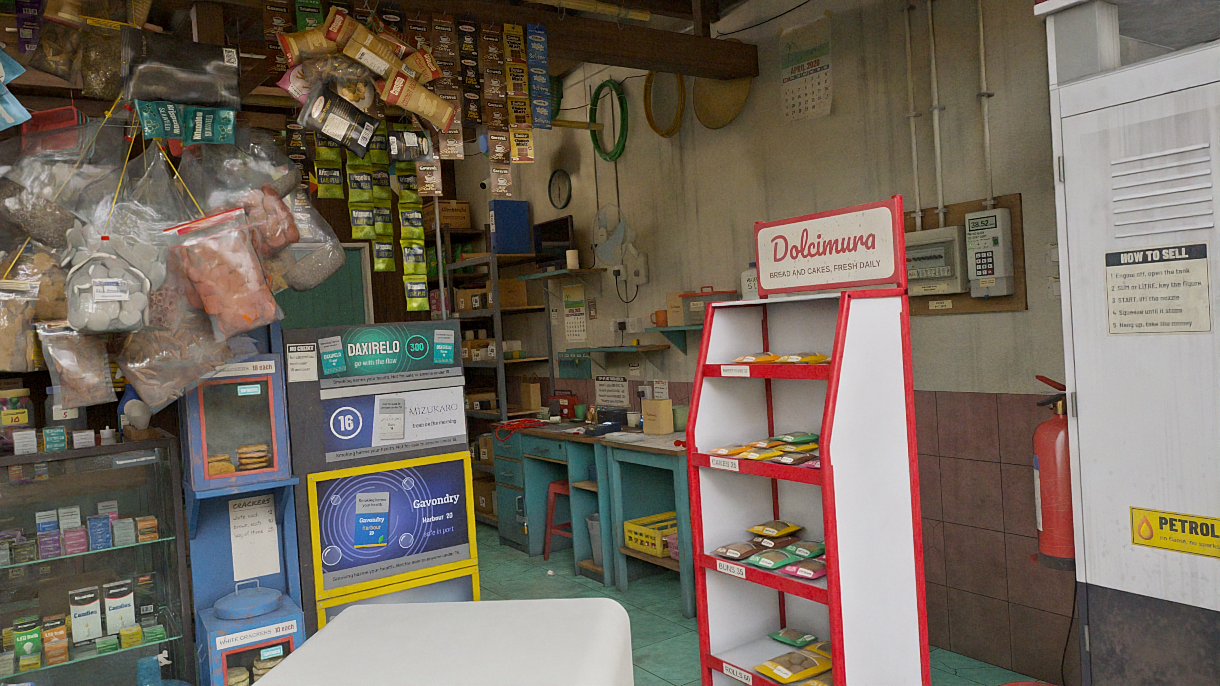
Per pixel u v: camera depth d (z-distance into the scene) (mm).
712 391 2445
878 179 3439
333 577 2876
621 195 4928
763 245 2528
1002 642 3122
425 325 3069
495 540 5516
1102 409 2043
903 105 3319
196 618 2611
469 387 6313
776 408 2548
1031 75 2893
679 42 3699
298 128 3104
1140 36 2314
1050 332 2898
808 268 2388
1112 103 1981
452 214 6333
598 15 5015
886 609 2095
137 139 5602
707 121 4161
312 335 2854
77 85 4538
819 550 2312
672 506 4624
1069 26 2050
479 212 6486
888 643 2097
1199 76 1832
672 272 4583
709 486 2433
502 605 1461
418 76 2535
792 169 3820
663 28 4510
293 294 6194
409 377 3033
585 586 4427
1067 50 2058
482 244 6479
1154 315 1934
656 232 4677
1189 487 1899
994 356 3073
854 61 3499
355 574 2916
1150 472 1964
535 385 5672
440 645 1293
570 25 3400
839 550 2009
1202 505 1880
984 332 3099
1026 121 2918
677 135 4472
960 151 3131
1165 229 1902
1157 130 1905
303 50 2388
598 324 5219
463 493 3136
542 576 4654
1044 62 2854
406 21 3005
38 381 5284
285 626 2509
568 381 5560
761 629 2531
